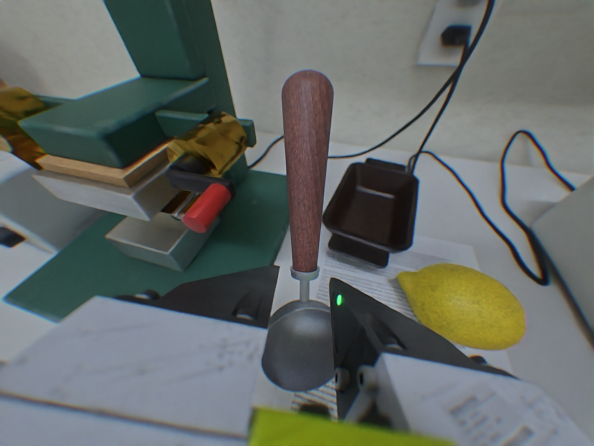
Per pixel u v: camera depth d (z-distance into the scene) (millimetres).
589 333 216
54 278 238
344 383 68
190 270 243
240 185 347
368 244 239
